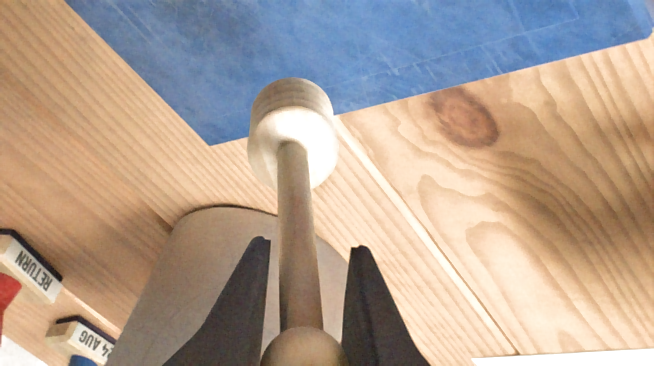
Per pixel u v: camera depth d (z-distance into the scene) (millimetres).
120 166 356
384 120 283
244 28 246
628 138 257
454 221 318
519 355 389
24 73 321
